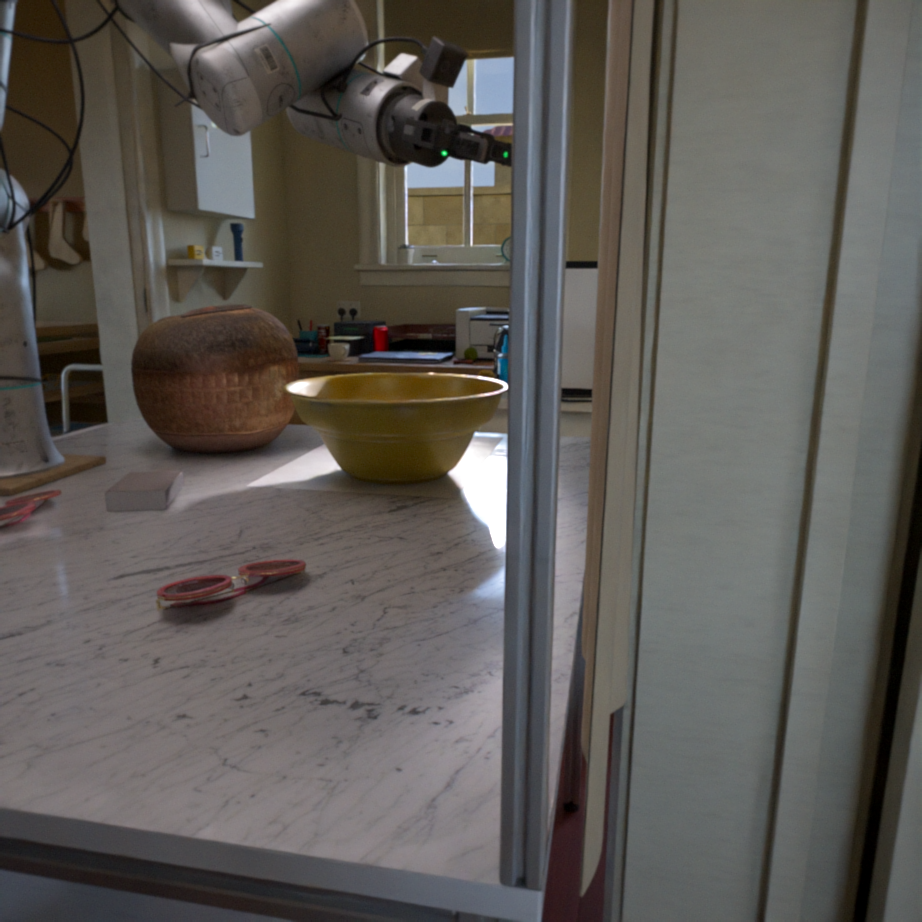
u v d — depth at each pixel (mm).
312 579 721
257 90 865
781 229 592
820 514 621
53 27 3647
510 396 303
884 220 564
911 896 633
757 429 629
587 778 335
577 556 786
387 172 3521
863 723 662
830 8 553
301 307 3668
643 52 286
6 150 3848
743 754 694
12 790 419
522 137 280
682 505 657
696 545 662
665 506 660
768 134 580
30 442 1068
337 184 3496
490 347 3026
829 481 613
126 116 2496
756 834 708
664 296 623
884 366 597
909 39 546
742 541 652
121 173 2531
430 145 823
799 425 621
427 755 452
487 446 1317
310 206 3548
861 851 697
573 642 597
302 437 1388
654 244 623
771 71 570
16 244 1045
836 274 582
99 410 4059
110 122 2500
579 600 676
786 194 586
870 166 559
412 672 549
